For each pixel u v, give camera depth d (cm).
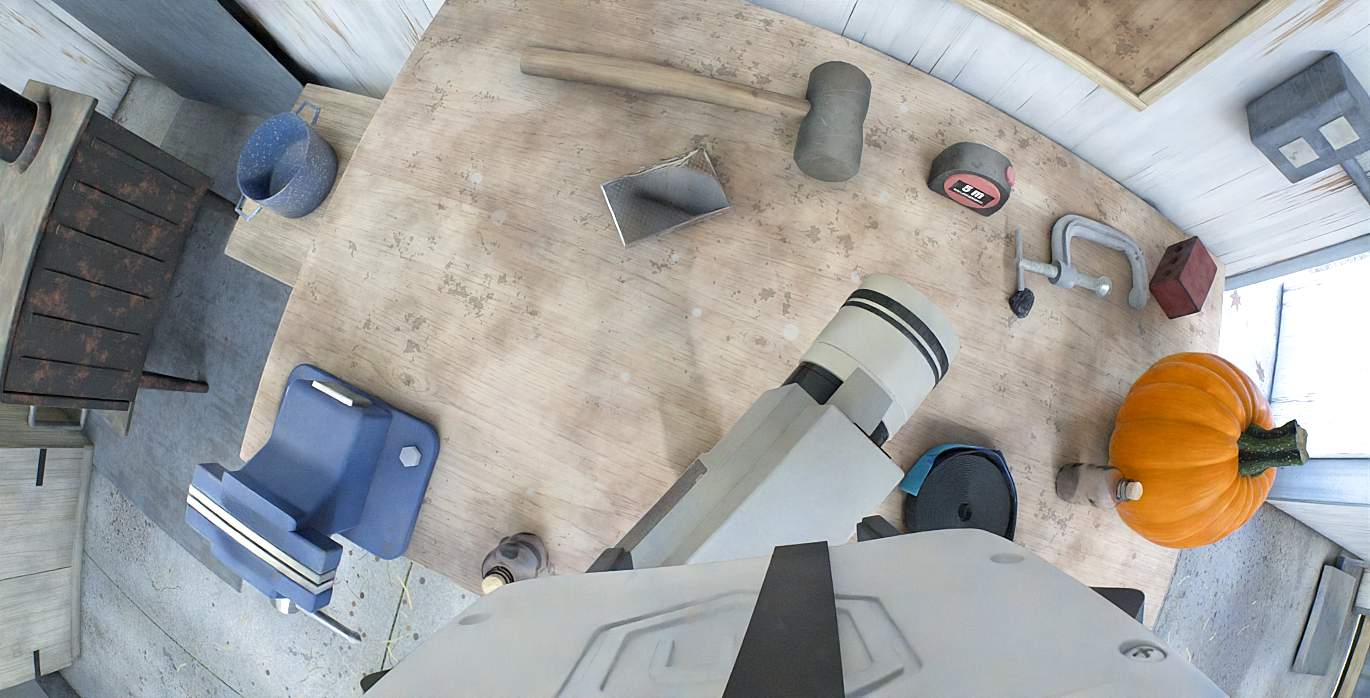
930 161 48.8
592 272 47.4
